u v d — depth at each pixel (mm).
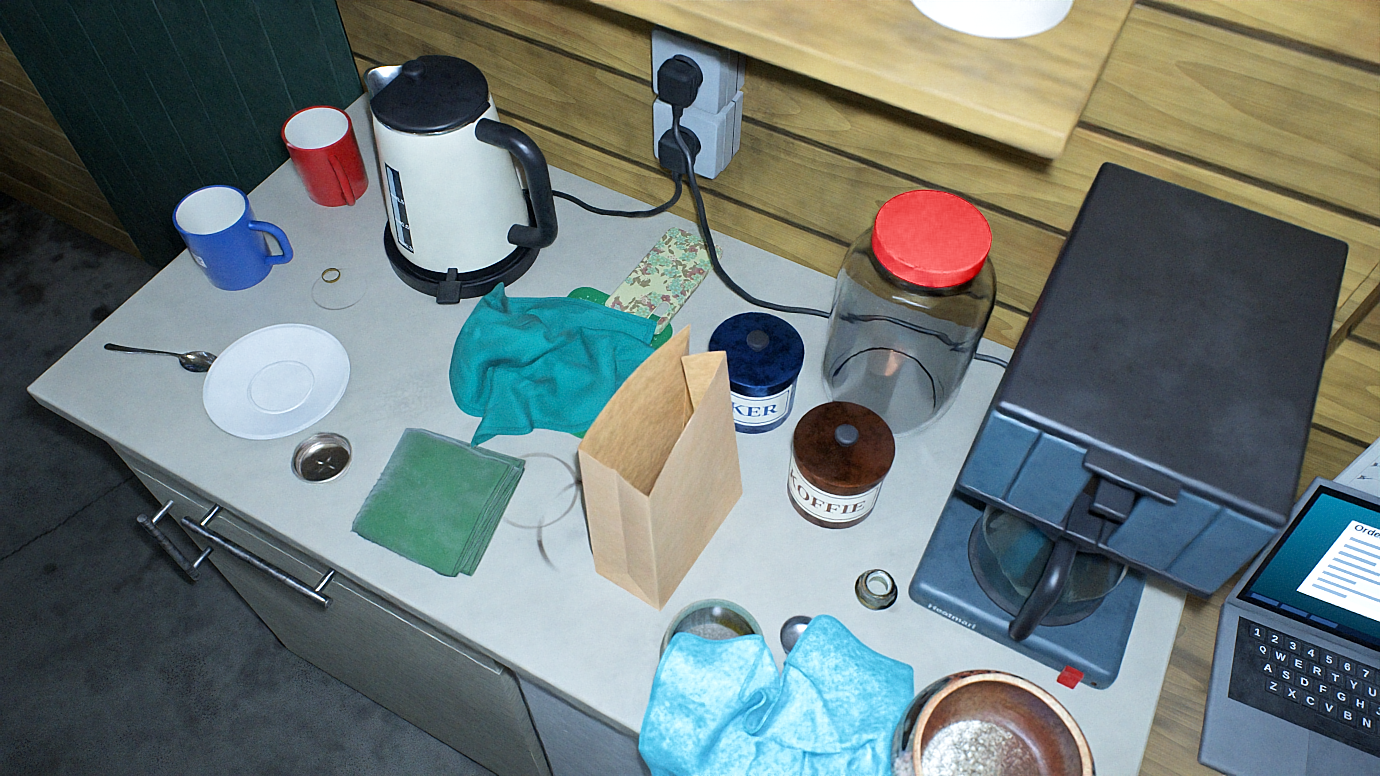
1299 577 1008
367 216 1195
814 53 616
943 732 840
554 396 1036
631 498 753
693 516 871
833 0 646
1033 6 610
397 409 1036
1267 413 653
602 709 860
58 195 2304
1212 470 628
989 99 591
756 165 1075
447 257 1084
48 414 2100
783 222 1120
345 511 966
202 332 1090
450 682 1219
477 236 1072
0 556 1911
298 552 1095
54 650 1807
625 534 825
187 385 1049
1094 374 670
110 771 1687
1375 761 966
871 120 957
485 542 937
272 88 1525
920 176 978
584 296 1124
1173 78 785
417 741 1724
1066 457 665
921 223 864
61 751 1705
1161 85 794
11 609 1850
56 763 1693
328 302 1117
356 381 1055
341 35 1344
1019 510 735
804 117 994
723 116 988
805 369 1074
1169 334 691
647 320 1088
